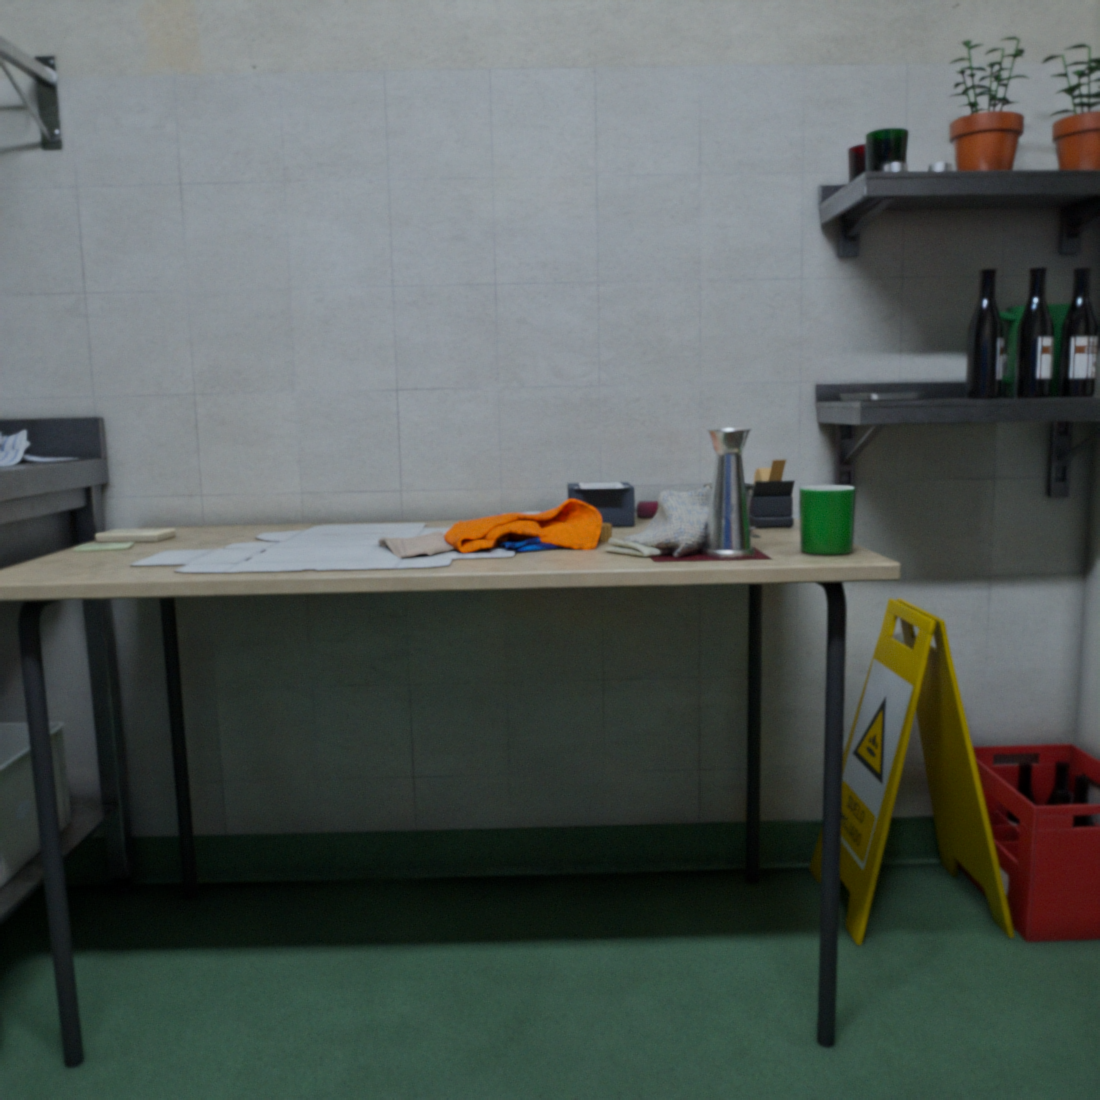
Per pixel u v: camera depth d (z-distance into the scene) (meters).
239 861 2.089
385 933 1.872
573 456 1.981
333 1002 1.655
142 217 1.900
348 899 2.005
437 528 1.827
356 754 2.062
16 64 1.747
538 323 1.942
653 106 1.887
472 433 1.970
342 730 2.054
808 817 2.099
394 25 1.857
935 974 1.697
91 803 2.011
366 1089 1.439
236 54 1.860
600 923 1.893
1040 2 1.871
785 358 1.960
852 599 2.033
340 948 1.822
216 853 2.085
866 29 1.873
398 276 1.924
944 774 1.939
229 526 1.954
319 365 1.946
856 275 1.939
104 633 1.959
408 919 1.922
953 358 1.965
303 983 1.711
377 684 2.041
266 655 2.028
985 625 2.046
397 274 1.924
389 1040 1.552
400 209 1.906
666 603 2.027
